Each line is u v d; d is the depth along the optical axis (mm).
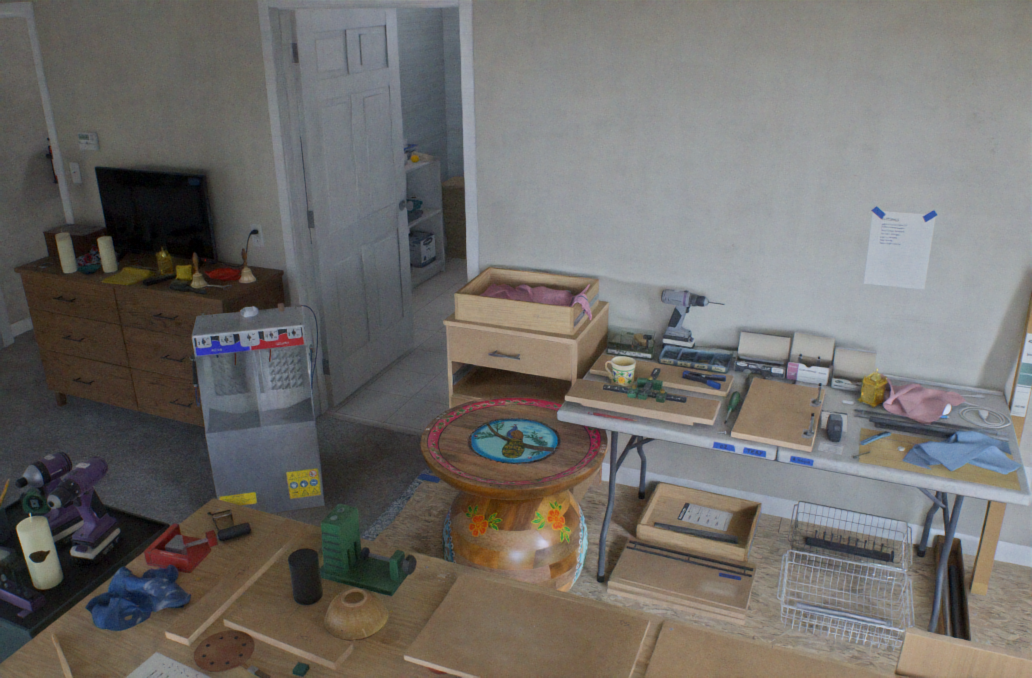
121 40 4102
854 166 3025
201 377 3563
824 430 2837
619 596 3207
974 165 2865
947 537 2768
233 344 3472
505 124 3492
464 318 3401
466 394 3545
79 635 1804
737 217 3263
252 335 3477
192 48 3955
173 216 4195
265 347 3510
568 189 3492
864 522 3515
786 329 3353
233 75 3923
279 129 3919
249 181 4119
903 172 2966
